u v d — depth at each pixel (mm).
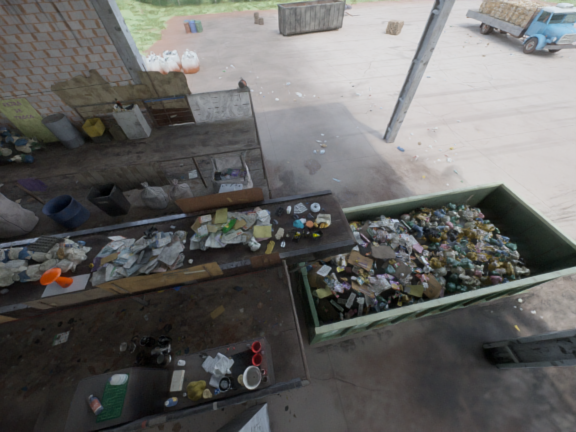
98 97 6389
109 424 2145
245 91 6745
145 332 3477
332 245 3428
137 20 26954
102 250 3416
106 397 2273
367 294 4249
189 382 2336
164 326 3524
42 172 6074
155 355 3148
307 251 3372
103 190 4809
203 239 3581
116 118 6417
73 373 3163
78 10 5033
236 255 3397
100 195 4840
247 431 2405
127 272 3153
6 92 5929
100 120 6733
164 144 6791
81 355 3301
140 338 3426
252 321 3540
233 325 3510
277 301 3728
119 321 3590
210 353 2498
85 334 3481
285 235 3607
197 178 5278
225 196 3809
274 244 3504
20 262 3139
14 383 3106
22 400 2984
